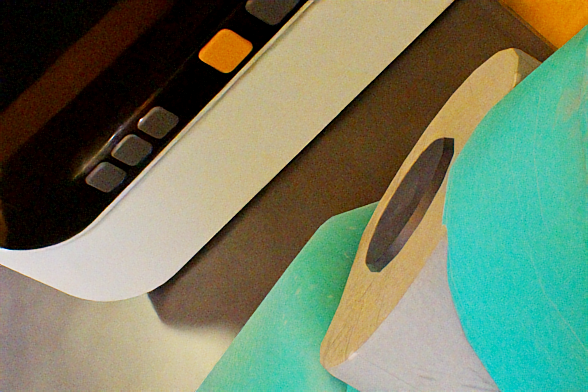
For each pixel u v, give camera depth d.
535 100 0.064
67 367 0.347
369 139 0.305
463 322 0.071
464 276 0.069
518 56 0.077
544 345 0.065
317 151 0.314
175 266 0.329
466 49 0.295
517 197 0.064
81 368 0.344
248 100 0.303
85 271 0.323
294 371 0.084
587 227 0.060
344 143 0.310
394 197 0.084
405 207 0.081
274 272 0.312
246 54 0.291
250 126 0.308
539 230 0.062
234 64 0.292
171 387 0.322
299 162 0.317
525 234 0.064
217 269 0.324
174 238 0.323
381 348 0.074
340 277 0.086
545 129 0.062
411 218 0.077
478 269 0.068
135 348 0.334
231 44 0.289
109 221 0.316
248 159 0.314
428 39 0.303
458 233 0.070
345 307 0.082
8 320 0.368
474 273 0.068
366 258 0.082
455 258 0.070
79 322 0.349
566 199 0.060
